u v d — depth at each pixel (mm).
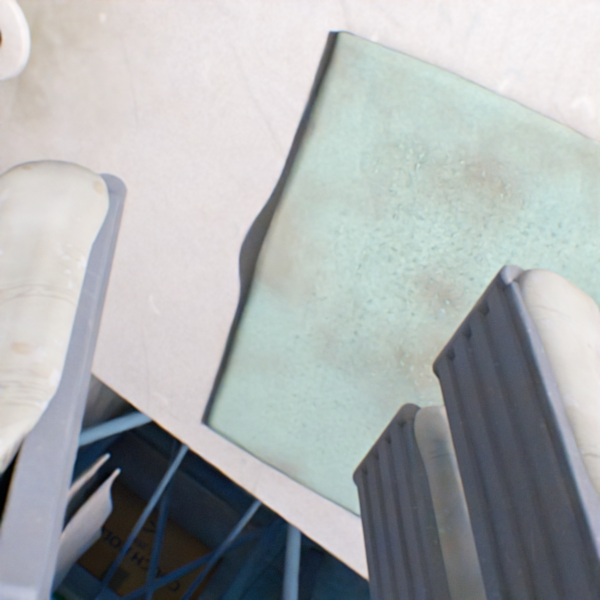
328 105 369
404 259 391
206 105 403
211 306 464
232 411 489
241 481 524
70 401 63
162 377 510
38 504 57
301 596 1794
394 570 109
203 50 390
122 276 484
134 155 438
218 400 490
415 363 413
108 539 1752
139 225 459
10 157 479
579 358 86
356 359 431
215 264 449
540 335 88
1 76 447
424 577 99
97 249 75
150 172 438
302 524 518
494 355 93
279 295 428
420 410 115
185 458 1757
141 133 429
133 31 401
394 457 114
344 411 453
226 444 513
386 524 114
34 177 78
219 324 468
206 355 484
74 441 63
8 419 60
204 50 389
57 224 74
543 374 84
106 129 438
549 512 77
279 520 1476
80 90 433
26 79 446
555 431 80
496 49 330
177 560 1783
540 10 316
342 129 372
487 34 329
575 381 84
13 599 52
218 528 1794
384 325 414
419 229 380
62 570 1059
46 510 57
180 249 454
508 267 95
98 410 1588
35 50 433
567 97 327
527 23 320
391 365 420
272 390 468
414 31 342
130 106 424
